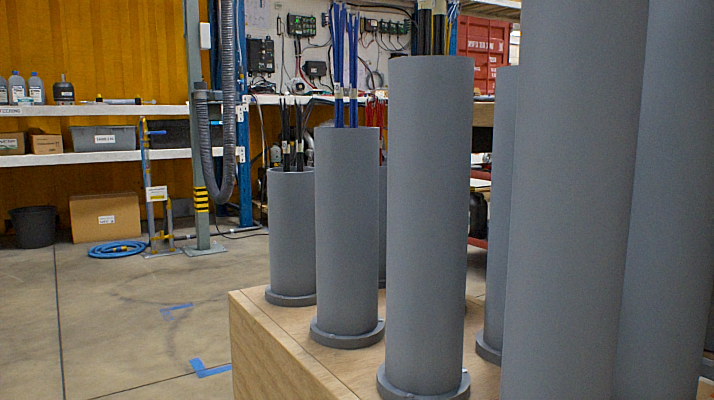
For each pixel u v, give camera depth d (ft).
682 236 1.219
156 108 11.054
